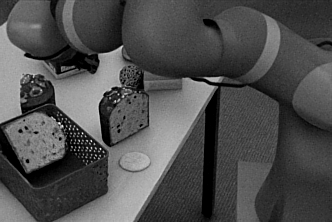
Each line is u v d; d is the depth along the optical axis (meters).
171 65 1.112
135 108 1.718
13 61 2.070
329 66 1.244
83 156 1.635
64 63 1.577
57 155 1.599
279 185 1.484
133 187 1.592
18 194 1.540
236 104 3.160
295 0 4.054
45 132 1.616
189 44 1.111
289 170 1.444
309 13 3.913
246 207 1.591
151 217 2.550
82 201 1.534
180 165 2.799
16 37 1.377
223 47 1.153
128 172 1.636
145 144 1.726
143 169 1.643
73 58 1.567
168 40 1.091
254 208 1.588
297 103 1.263
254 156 2.844
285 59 1.220
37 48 1.392
